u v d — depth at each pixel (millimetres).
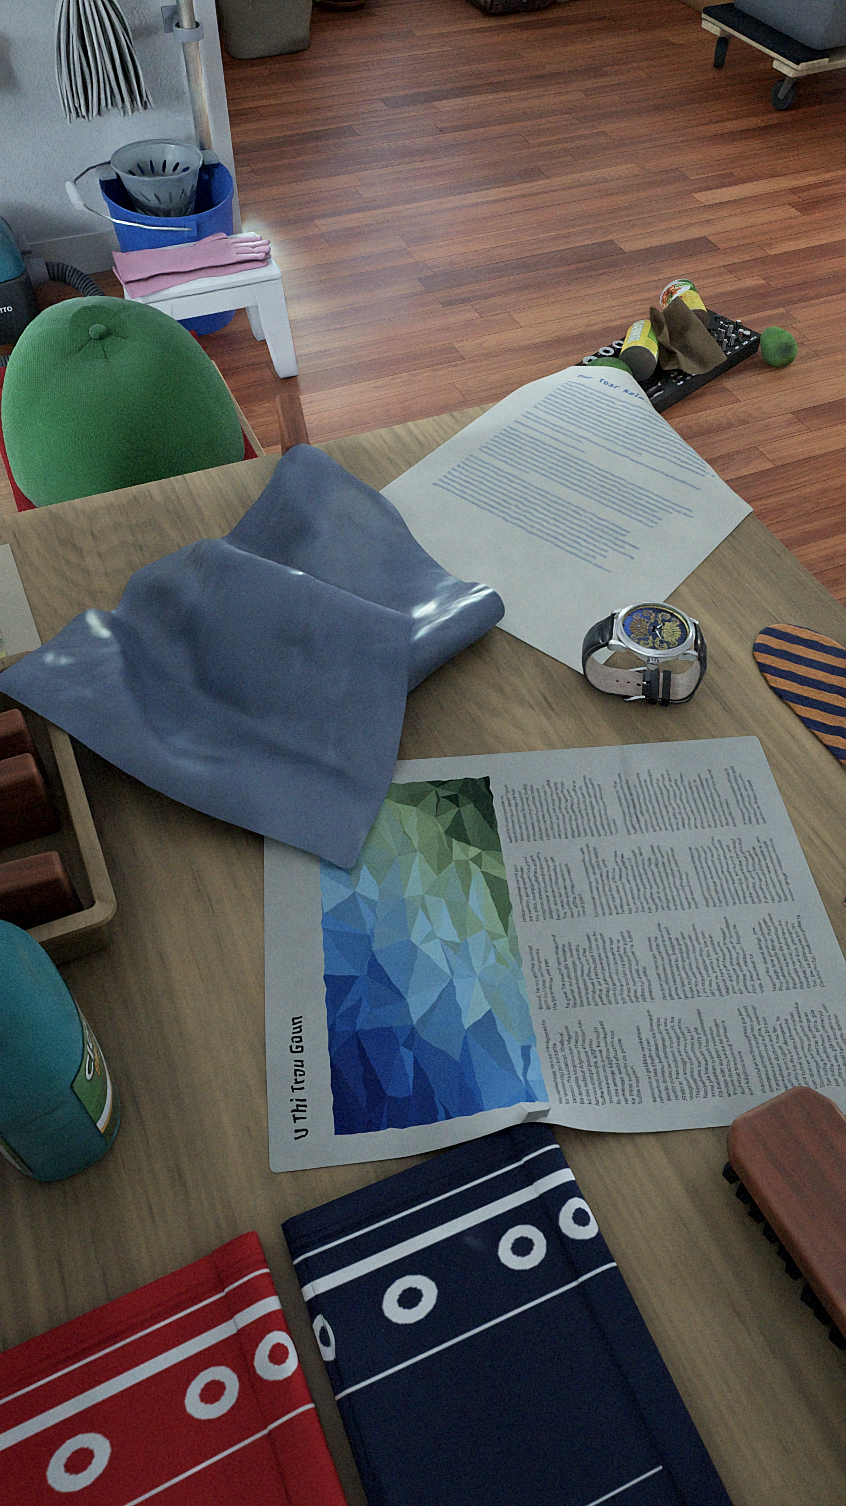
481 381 2183
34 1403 385
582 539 705
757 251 2549
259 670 588
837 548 1875
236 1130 456
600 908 528
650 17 3528
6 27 2040
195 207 2305
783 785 580
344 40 3350
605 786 576
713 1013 494
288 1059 476
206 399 834
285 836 537
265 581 584
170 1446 378
